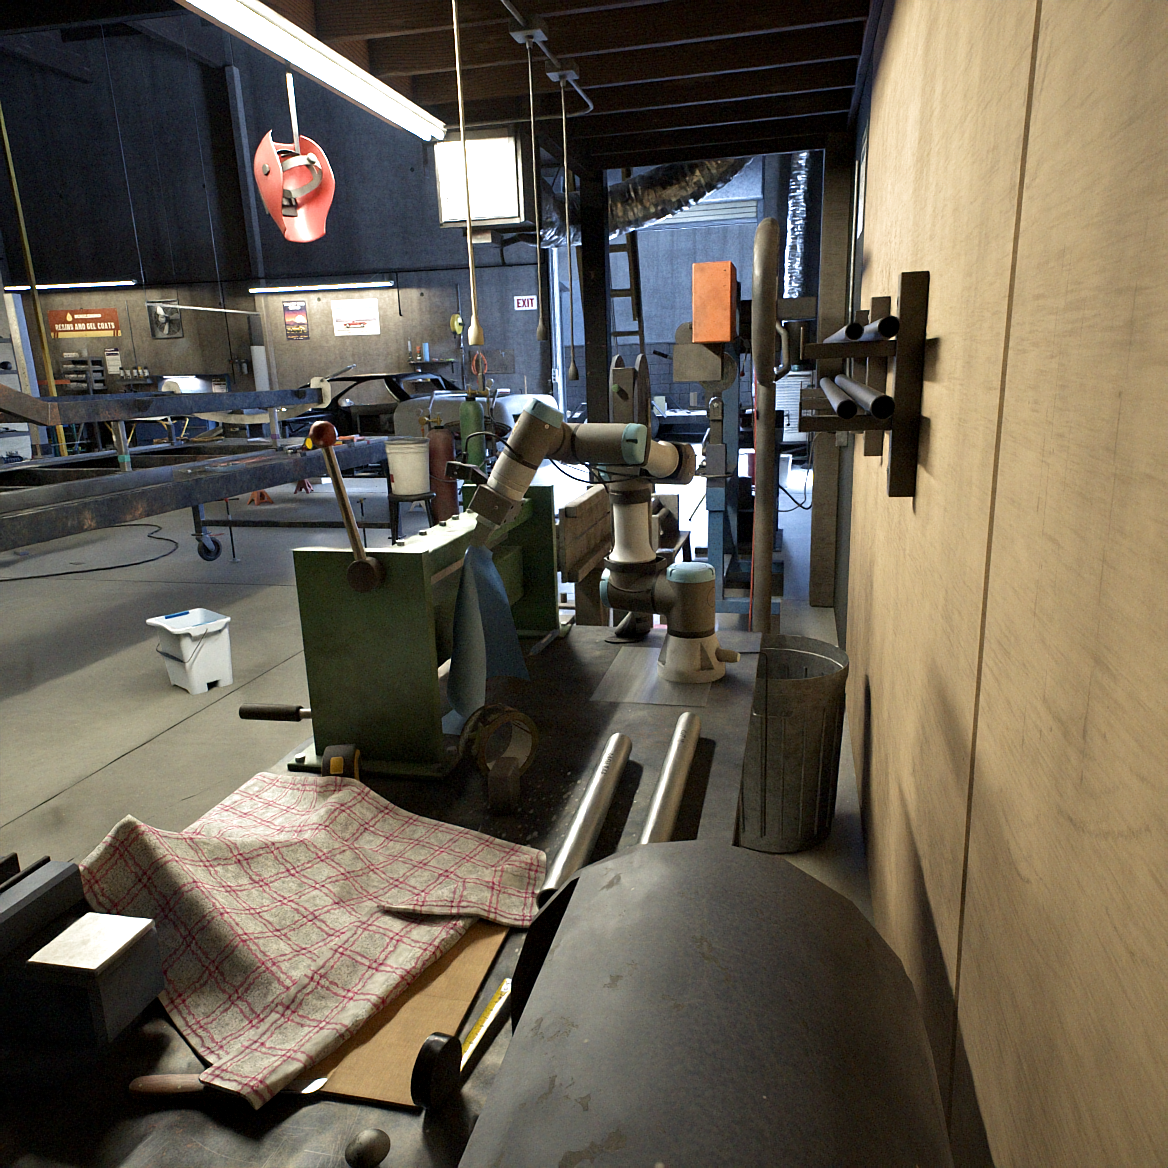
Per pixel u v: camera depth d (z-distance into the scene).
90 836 2.968
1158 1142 0.560
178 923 0.873
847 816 2.918
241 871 0.960
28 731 3.870
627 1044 0.221
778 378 3.738
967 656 1.178
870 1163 0.206
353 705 1.316
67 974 0.751
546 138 4.185
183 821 3.040
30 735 3.826
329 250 14.198
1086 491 0.713
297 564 1.280
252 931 0.876
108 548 7.921
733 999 0.236
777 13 3.149
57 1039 0.765
